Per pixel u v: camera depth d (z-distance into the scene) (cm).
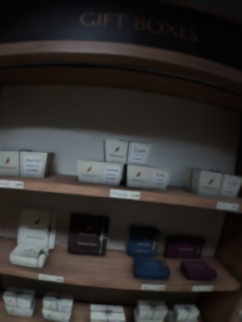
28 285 101.0
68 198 87.6
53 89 76.0
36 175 67.6
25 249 76.0
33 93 76.8
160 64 47.8
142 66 51.2
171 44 45.3
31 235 85.1
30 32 46.6
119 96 75.3
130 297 99.1
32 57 50.0
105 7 43.3
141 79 61.6
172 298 98.1
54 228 85.0
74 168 84.1
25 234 85.2
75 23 45.4
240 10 58.1
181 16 42.2
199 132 76.5
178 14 42.1
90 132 79.9
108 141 61.6
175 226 87.8
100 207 87.8
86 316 89.8
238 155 76.1
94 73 61.2
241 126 72.8
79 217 85.0
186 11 41.5
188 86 59.5
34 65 54.4
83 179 66.2
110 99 75.9
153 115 76.4
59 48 46.5
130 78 62.2
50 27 46.0
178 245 84.6
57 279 68.6
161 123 77.0
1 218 92.1
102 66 53.3
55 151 82.8
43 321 83.7
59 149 82.5
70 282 68.7
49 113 78.8
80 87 75.2
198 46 44.6
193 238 85.0
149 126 77.7
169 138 78.3
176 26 43.4
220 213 84.8
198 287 66.5
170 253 85.7
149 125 77.6
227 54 44.1
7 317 82.6
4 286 102.5
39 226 85.3
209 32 42.7
